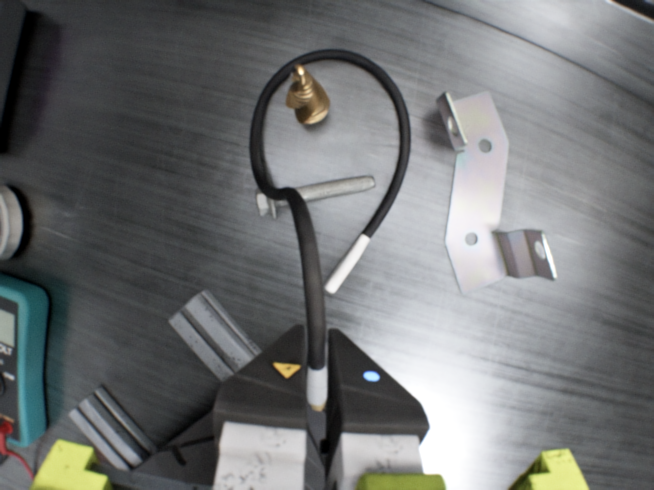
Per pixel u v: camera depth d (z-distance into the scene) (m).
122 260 0.303
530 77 0.281
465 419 0.307
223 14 0.283
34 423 0.298
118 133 0.294
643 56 0.223
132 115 0.292
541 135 0.285
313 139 0.291
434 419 0.308
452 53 0.282
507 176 0.289
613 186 0.286
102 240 0.302
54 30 0.286
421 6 0.279
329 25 0.282
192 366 0.309
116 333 0.308
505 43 0.279
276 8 0.282
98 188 0.298
